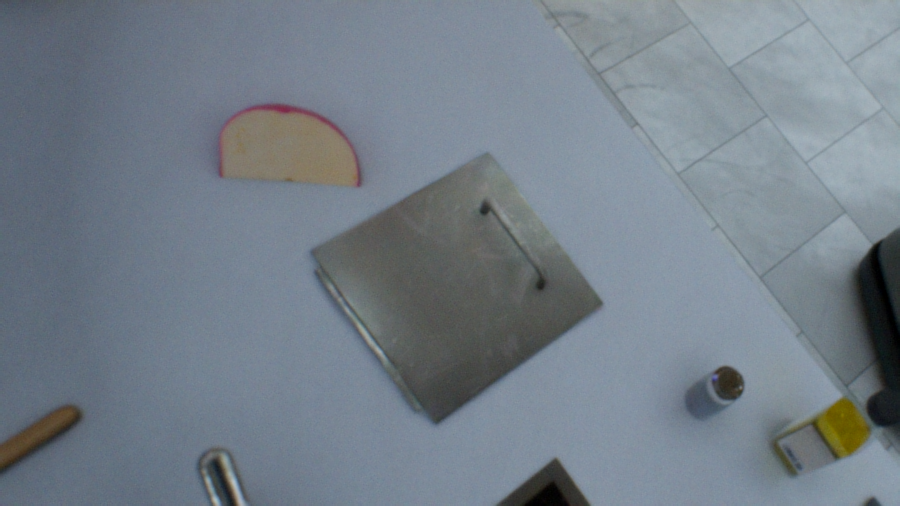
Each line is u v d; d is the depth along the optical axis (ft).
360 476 2.960
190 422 2.886
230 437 2.900
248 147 3.173
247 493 2.636
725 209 7.293
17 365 2.824
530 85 3.691
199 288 3.038
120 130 3.160
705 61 7.797
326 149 3.237
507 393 3.192
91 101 3.171
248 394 2.959
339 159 3.261
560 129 3.654
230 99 3.308
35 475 2.735
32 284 2.914
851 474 3.460
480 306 3.260
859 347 7.173
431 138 3.475
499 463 3.097
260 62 3.393
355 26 3.561
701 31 7.907
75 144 3.104
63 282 2.938
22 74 3.144
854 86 8.181
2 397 2.784
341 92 3.440
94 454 2.790
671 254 3.588
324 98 3.411
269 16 3.473
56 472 2.750
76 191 3.049
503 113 3.606
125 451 2.813
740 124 7.655
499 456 3.105
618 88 7.430
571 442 3.193
